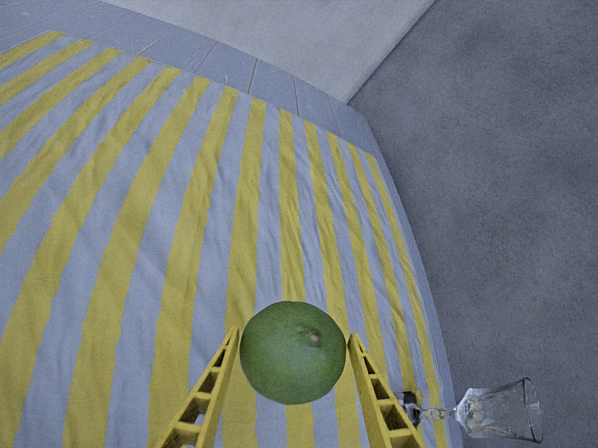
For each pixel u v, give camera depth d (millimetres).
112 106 279
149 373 165
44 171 186
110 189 227
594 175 266
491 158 468
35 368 114
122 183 239
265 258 297
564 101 314
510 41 418
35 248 154
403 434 64
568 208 304
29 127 191
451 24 594
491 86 473
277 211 350
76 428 110
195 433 61
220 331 221
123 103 293
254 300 260
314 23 771
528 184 382
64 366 128
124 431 128
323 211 406
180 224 258
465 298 467
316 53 884
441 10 634
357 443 218
